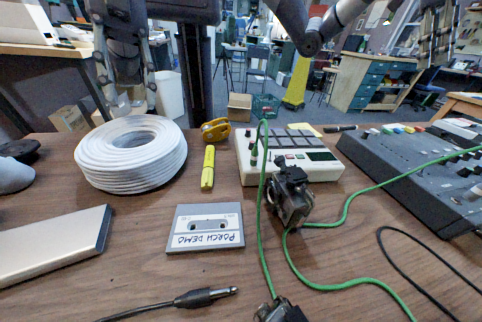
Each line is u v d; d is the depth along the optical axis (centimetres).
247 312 14.9
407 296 17.0
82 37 98.1
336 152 38.2
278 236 20.8
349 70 263.1
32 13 76.8
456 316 16.0
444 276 18.8
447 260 20.3
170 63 294.6
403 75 391.7
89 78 92.3
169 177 25.7
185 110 230.2
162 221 21.0
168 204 23.1
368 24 504.9
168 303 14.3
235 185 27.1
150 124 29.6
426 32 34.4
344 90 275.2
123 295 15.1
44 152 29.3
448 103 123.7
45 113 121.6
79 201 22.2
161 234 19.7
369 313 15.6
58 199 22.2
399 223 24.1
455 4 33.6
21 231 17.1
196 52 67.9
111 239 18.8
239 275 17.1
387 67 237.6
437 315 16.0
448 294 17.4
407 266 19.3
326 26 48.2
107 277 16.0
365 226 23.1
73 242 16.8
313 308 15.5
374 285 17.5
